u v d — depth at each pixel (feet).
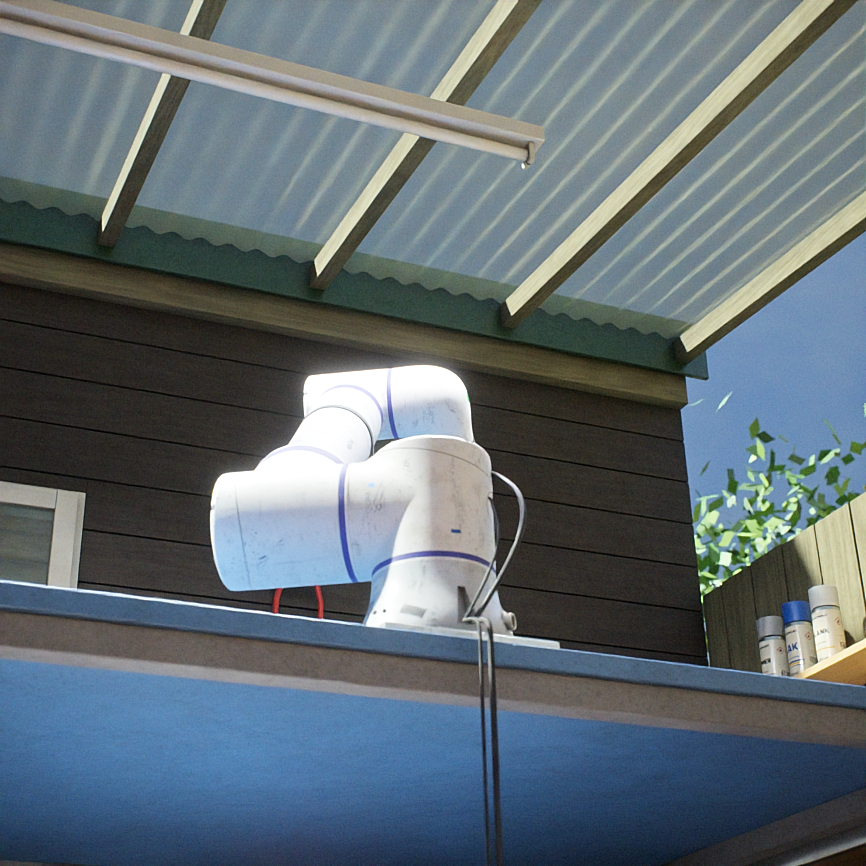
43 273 12.605
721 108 10.978
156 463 12.411
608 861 9.260
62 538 11.702
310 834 8.402
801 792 7.834
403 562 6.198
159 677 5.920
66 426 12.270
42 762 6.957
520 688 5.906
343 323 13.576
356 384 8.278
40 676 5.872
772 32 10.493
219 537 6.381
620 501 14.108
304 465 6.648
